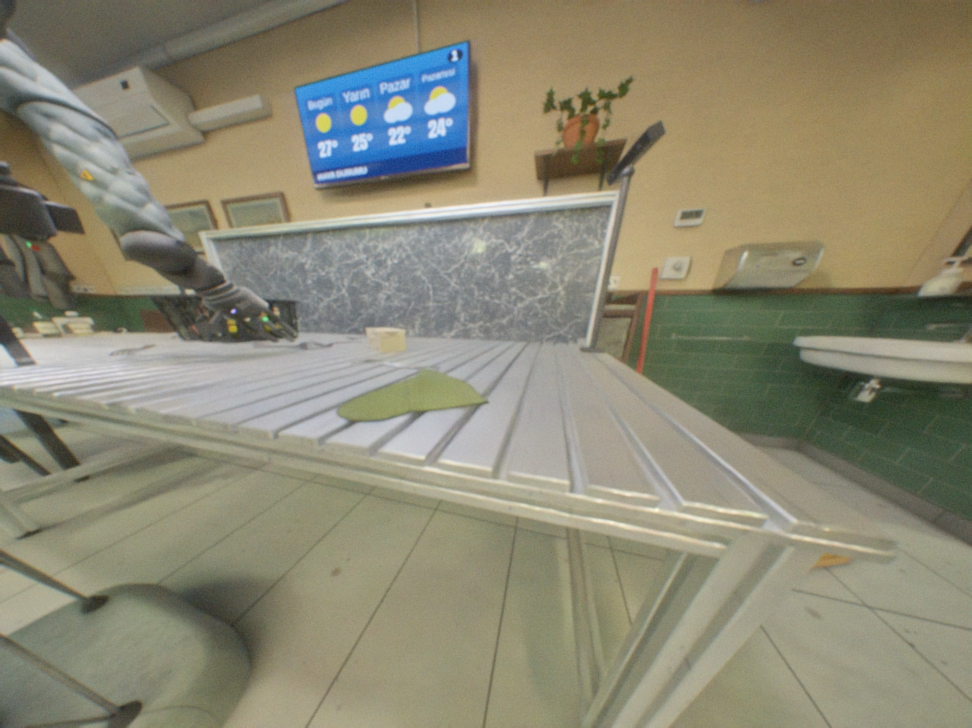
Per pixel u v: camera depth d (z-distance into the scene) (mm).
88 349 574
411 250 895
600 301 621
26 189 238
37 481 780
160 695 367
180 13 1228
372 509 896
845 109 897
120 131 1521
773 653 525
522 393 307
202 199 1721
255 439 199
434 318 972
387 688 467
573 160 945
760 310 1174
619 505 134
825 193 985
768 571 138
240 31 1257
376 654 514
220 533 789
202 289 431
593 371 424
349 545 755
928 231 954
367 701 451
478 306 910
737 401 1345
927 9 785
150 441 1340
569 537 608
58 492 955
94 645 420
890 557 108
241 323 519
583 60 1016
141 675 386
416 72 1101
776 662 511
